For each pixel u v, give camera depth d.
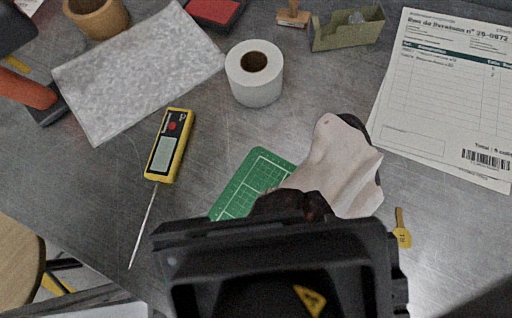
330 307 0.082
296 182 0.202
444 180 0.337
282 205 0.174
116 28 0.460
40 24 0.496
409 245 0.310
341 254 0.090
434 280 0.297
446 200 0.327
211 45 0.442
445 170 0.340
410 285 0.297
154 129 0.395
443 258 0.304
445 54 0.404
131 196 0.359
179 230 0.128
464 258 0.303
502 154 0.341
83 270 1.166
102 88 0.424
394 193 0.335
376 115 0.374
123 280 0.320
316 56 0.423
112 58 0.447
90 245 0.338
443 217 0.320
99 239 0.340
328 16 0.452
